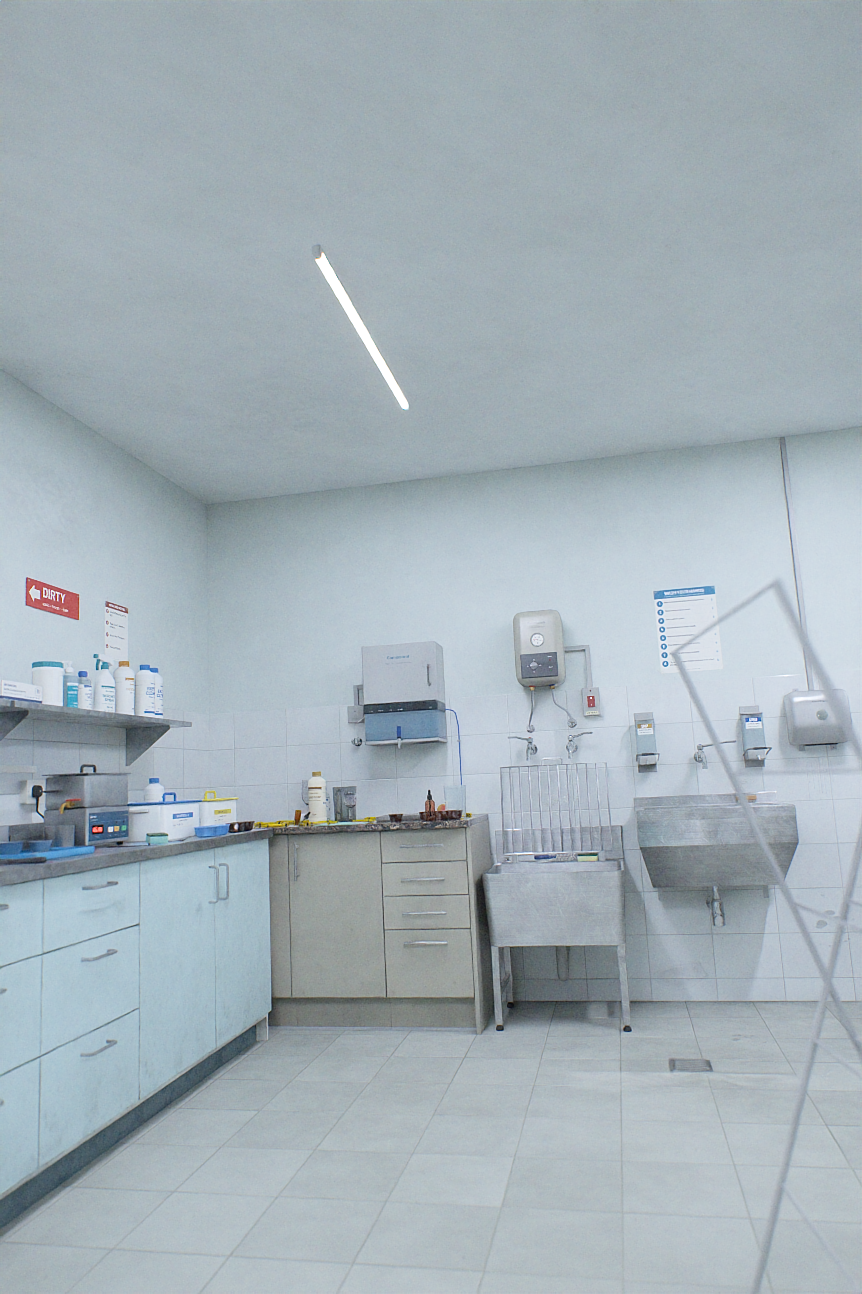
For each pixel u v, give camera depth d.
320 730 4.693
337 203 2.497
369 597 4.748
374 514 4.810
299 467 4.526
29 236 2.577
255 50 1.969
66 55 1.958
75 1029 2.490
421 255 2.762
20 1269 2.038
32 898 2.354
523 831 4.389
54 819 2.992
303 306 3.021
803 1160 2.404
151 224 2.549
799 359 3.594
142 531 4.296
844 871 4.078
